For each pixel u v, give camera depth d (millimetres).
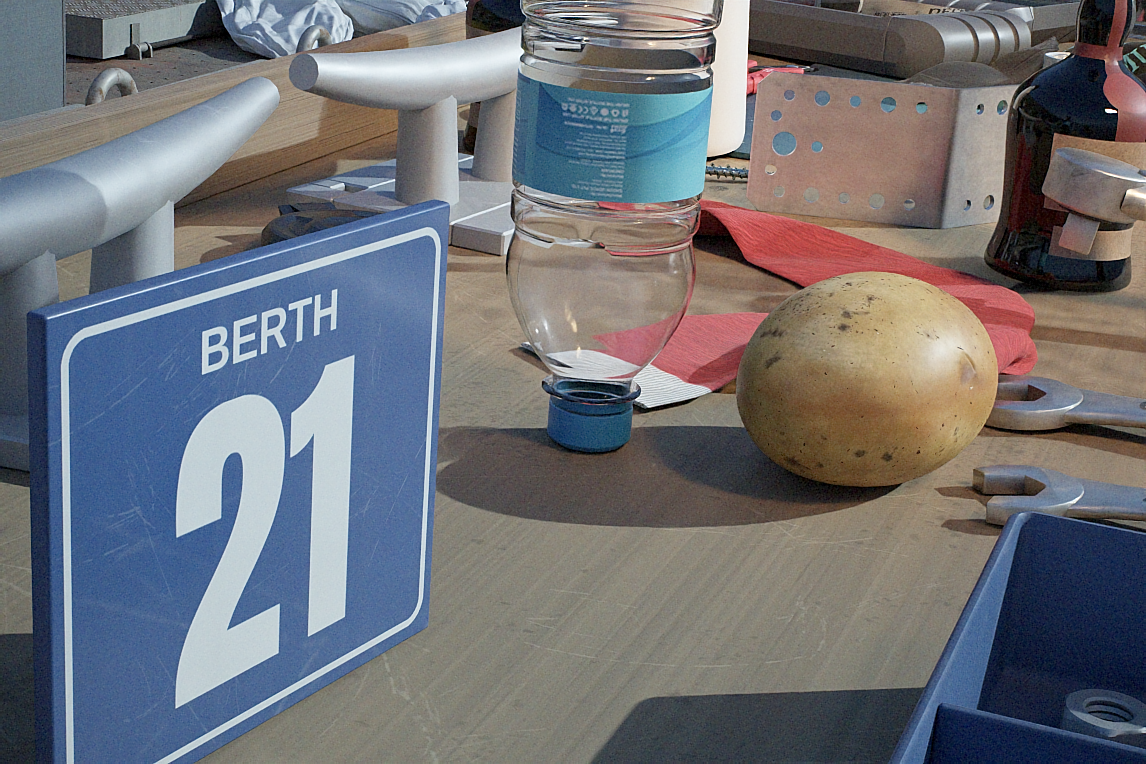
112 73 2735
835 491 571
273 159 901
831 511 556
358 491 427
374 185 857
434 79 800
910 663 466
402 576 450
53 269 553
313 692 430
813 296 559
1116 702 425
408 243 422
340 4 6209
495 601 483
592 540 524
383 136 1005
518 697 436
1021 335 675
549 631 469
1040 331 746
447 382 640
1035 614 448
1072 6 1470
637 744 420
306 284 394
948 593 507
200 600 388
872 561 523
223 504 387
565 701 436
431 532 457
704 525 539
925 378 543
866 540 537
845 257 819
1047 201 795
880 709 443
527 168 553
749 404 552
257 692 411
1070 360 713
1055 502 550
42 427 340
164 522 373
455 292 741
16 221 530
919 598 503
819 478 556
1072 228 762
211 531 386
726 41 977
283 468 401
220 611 394
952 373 550
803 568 516
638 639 468
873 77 1273
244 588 399
